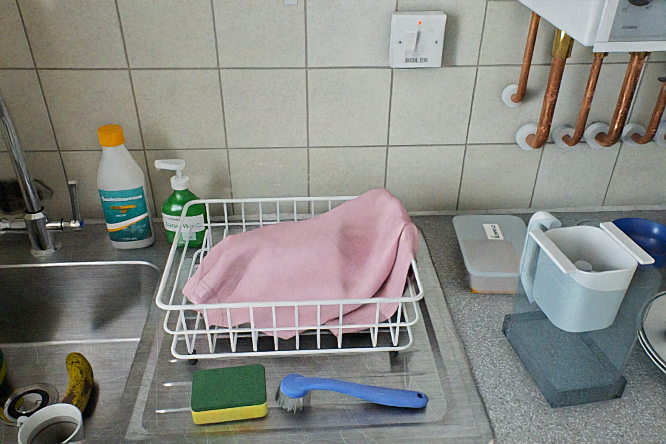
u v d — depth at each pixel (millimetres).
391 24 977
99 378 1038
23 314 1077
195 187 1125
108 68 995
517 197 1181
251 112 1050
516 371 832
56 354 1086
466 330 901
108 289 1062
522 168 1146
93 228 1132
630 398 795
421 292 792
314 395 797
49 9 939
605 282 708
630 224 1079
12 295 1056
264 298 901
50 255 1052
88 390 983
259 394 754
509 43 1012
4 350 1095
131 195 1011
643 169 1164
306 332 896
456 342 874
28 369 1055
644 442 737
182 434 740
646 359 856
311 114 1059
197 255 1060
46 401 995
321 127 1074
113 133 955
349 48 999
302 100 1043
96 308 1081
